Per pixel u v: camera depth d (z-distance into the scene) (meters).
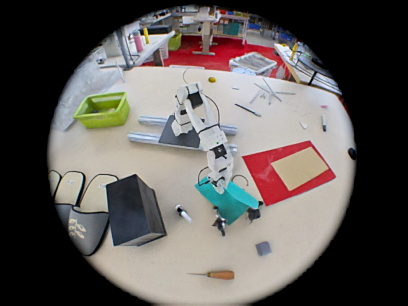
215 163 0.323
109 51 1.068
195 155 0.523
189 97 0.303
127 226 0.257
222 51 3.096
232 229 0.387
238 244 0.365
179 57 2.834
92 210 0.387
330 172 0.487
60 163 0.490
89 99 0.606
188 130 0.497
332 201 0.426
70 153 0.518
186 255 0.348
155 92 0.748
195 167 0.495
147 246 0.357
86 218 0.325
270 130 0.603
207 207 0.420
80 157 0.509
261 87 0.757
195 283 0.312
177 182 0.463
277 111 0.679
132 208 0.276
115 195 0.290
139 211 0.273
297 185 0.456
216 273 0.314
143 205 0.282
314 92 0.819
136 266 0.327
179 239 0.370
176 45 3.027
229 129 0.559
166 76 0.851
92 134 0.576
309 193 0.445
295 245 0.358
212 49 3.159
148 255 0.344
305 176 0.476
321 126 0.634
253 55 2.096
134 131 0.585
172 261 0.339
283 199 0.432
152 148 0.537
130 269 0.321
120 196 0.289
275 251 0.352
